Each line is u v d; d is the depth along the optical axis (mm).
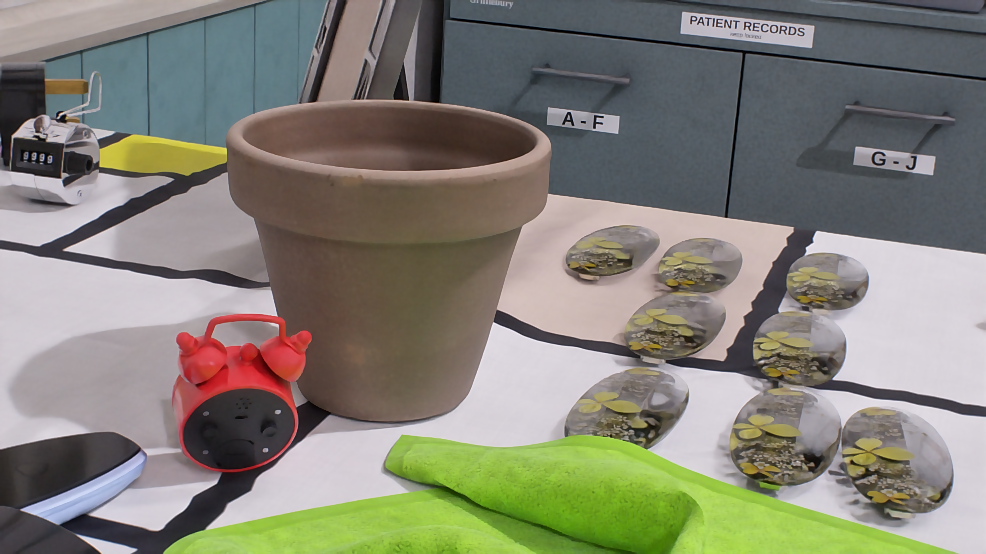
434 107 574
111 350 581
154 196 785
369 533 451
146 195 783
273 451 488
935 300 702
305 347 476
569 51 1988
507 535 456
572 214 797
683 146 1977
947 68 1843
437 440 515
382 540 414
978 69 1832
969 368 620
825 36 1878
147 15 1352
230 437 478
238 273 673
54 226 729
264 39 1612
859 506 493
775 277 721
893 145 1891
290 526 452
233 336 593
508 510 463
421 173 478
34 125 747
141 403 530
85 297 637
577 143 2022
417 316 507
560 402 562
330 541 445
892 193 1910
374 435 523
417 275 498
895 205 1913
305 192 482
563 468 455
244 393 468
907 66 1858
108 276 666
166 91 1429
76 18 1244
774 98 1921
